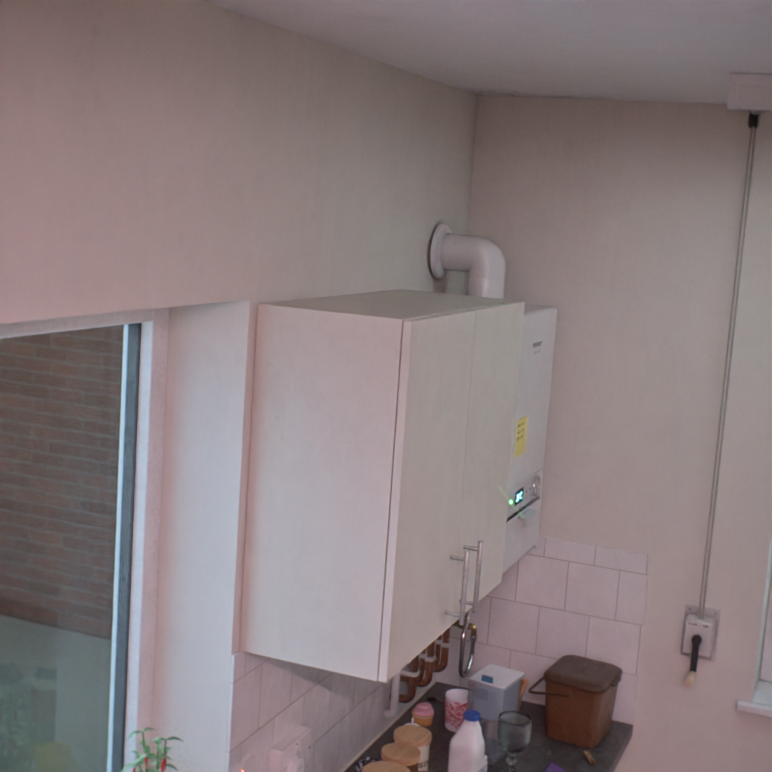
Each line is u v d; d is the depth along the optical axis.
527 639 3.626
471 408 2.708
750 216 3.271
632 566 3.484
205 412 2.458
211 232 2.230
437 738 3.354
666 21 1.992
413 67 2.915
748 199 3.235
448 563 2.684
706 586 3.384
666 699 3.495
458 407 2.622
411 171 3.106
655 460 3.435
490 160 3.524
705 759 3.471
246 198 2.336
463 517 2.746
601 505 3.507
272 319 2.413
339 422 2.381
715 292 3.326
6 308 1.734
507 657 3.656
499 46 2.436
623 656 3.521
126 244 1.987
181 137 2.101
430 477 2.505
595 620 3.542
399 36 2.392
